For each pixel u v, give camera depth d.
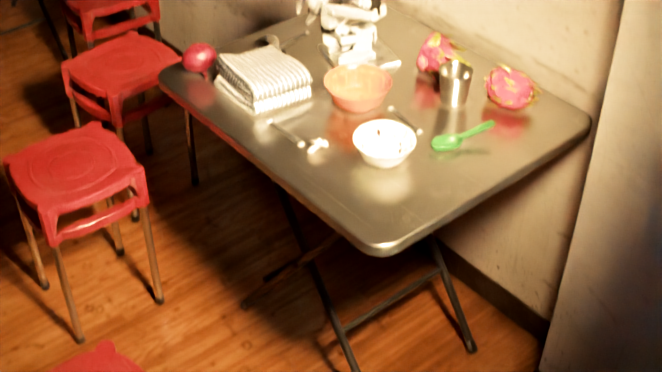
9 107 3.161
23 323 2.285
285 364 2.181
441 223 1.510
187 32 3.203
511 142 1.677
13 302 2.349
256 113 1.733
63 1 2.951
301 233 1.955
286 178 1.587
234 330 2.274
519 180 2.064
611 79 1.530
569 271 1.827
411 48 1.978
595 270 1.760
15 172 2.059
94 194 1.993
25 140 2.985
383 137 1.650
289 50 1.971
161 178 2.804
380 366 2.174
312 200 1.537
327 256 2.505
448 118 1.744
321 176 1.591
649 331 1.697
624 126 1.549
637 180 1.573
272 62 1.792
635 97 1.501
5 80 3.322
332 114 1.756
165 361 2.186
